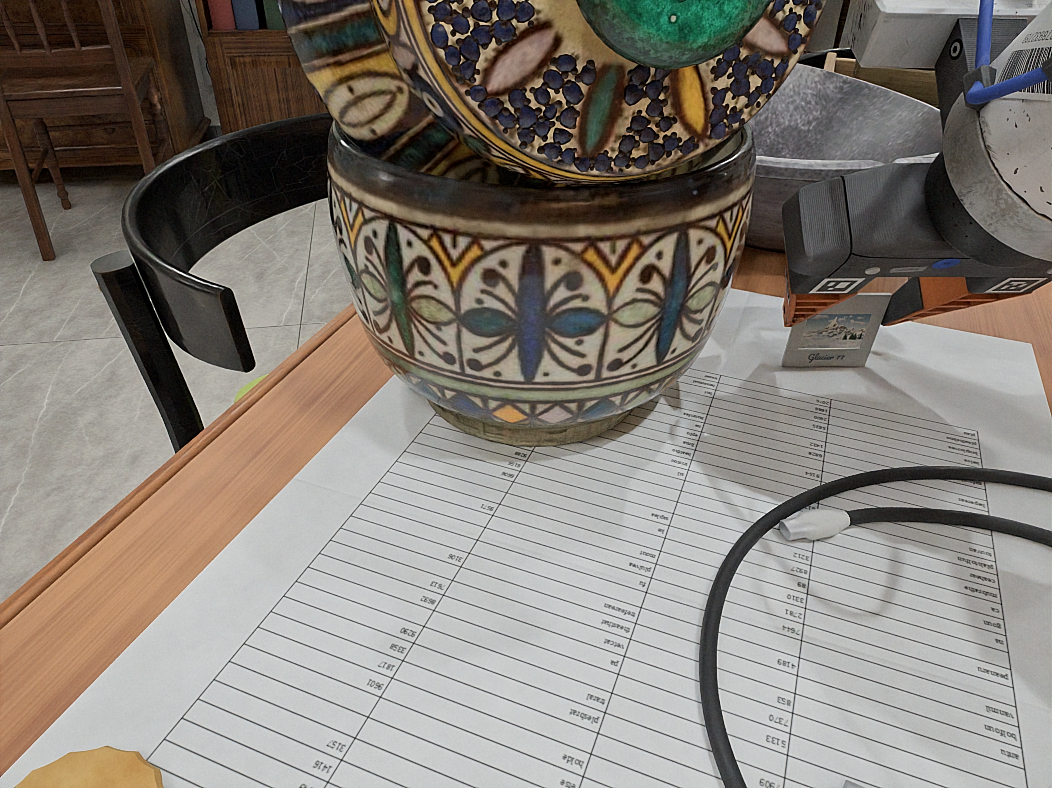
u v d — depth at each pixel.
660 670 0.283
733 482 0.369
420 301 0.310
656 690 0.276
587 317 0.301
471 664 0.284
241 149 0.782
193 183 0.731
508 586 0.314
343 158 0.314
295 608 0.303
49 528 1.372
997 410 0.421
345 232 0.327
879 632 0.299
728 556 0.322
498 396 0.332
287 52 2.702
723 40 0.196
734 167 0.309
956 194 0.281
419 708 0.269
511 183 0.304
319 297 2.096
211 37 2.642
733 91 0.242
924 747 0.260
